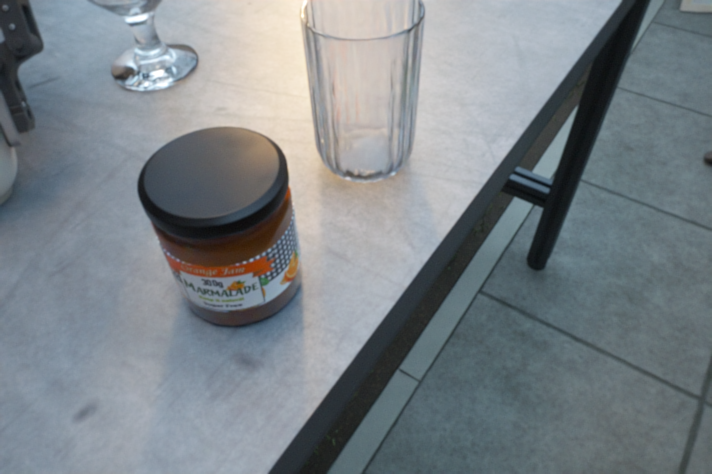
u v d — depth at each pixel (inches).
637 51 69.84
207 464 9.28
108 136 15.07
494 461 37.09
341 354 10.58
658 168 55.61
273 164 9.49
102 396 10.11
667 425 38.47
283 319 11.12
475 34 18.22
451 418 39.08
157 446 9.49
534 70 16.78
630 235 49.89
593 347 42.55
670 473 36.37
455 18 18.94
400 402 39.68
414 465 37.01
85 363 10.56
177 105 15.94
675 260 47.93
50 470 9.26
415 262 12.01
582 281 46.65
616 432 38.21
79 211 13.22
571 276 47.01
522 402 39.76
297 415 9.80
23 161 14.45
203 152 9.73
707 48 69.99
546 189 41.61
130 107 15.92
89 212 13.19
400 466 36.99
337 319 11.10
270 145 9.83
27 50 11.54
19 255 12.35
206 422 9.75
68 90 16.54
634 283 46.42
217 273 9.58
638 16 29.92
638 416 38.92
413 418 39.13
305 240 12.49
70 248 12.46
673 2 77.98
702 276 46.76
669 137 58.73
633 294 45.69
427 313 44.62
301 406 9.91
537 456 37.25
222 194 9.03
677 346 42.47
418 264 11.97
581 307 44.95
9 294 11.65
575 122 36.19
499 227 50.50
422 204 13.16
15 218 13.11
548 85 16.25
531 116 15.30
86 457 9.39
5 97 11.89
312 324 11.03
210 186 9.16
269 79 16.73
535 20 18.74
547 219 42.99
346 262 12.05
